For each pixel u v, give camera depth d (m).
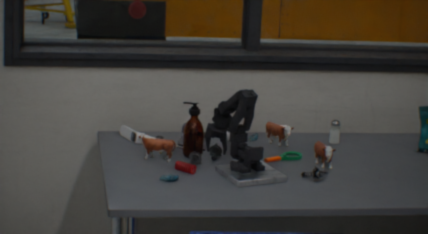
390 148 3.686
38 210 3.790
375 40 6.157
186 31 5.983
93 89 3.700
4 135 3.698
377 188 3.253
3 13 3.582
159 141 3.405
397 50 3.917
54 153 3.742
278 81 3.789
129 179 3.223
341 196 3.165
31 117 3.694
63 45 3.733
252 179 3.225
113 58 3.656
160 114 3.759
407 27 6.163
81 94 3.698
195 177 3.274
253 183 3.223
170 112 3.763
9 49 3.607
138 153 3.487
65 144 3.739
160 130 3.775
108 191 3.107
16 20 3.583
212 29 6.001
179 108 3.763
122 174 3.266
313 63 3.777
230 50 3.791
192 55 3.694
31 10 10.398
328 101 3.837
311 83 3.809
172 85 3.737
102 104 3.719
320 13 6.064
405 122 3.903
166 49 3.753
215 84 3.759
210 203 3.051
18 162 3.731
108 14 5.878
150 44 3.777
